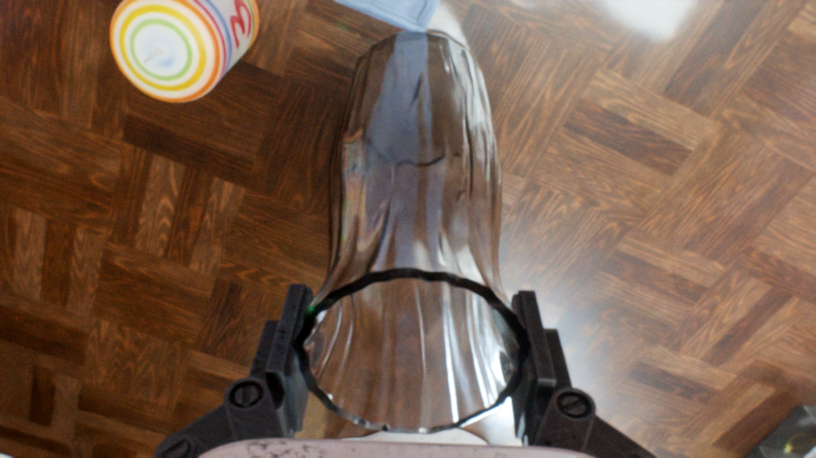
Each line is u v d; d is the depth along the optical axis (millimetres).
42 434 523
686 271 395
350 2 304
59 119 347
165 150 357
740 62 314
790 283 397
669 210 368
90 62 327
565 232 380
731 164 349
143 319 437
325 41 317
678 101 328
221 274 410
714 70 317
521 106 333
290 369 161
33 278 419
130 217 386
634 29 307
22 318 442
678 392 462
